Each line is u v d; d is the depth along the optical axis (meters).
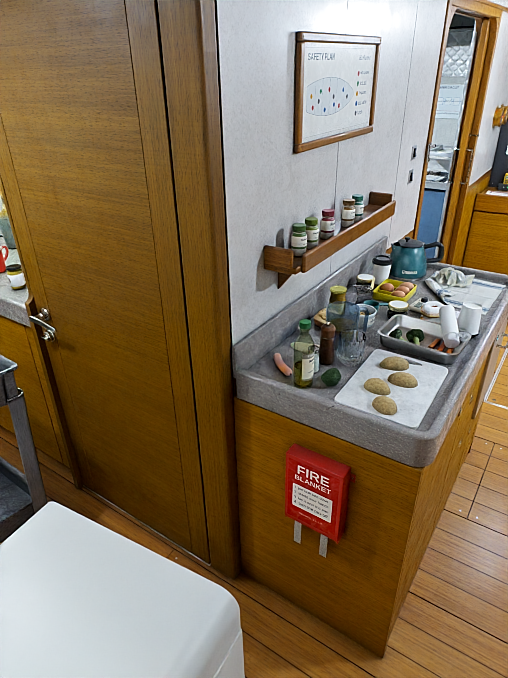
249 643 1.678
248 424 1.510
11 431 2.570
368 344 1.615
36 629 0.859
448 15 2.160
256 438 1.516
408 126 2.143
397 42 1.809
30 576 0.949
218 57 1.062
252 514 1.704
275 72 1.239
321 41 1.347
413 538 1.439
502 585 1.842
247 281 1.391
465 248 4.019
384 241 2.237
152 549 2.015
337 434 1.314
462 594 1.815
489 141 3.673
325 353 1.490
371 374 1.440
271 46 1.197
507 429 2.616
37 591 0.922
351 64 1.543
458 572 1.893
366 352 1.571
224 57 1.071
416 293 1.961
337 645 1.666
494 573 1.886
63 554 0.991
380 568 1.442
